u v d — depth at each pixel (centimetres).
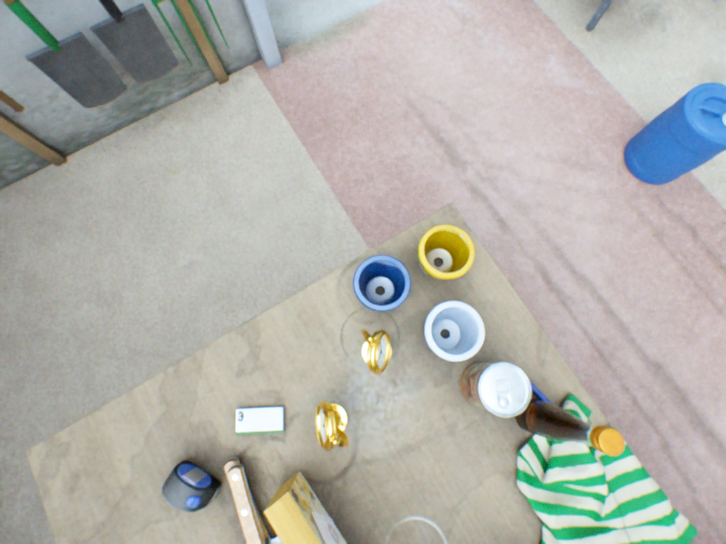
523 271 153.8
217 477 59.1
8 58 125.4
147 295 153.0
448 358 55.7
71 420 141.2
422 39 183.8
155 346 147.8
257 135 171.2
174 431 60.9
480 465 59.1
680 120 134.9
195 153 169.3
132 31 129.4
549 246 156.3
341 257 156.2
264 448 60.1
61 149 165.2
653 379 142.5
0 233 160.7
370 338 53.1
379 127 171.5
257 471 59.3
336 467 59.3
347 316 65.4
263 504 58.1
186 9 140.2
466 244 61.0
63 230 160.7
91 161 168.9
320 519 52.3
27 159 160.5
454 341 63.5
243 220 160.8
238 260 156.3
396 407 61.5
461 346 61.3
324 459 59.6
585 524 56.5
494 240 157.3
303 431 60.7
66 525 57.6
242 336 64.7
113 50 131.4
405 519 57.4
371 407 61.6
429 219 69.7
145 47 136.5
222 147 169.8
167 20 142.6
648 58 179.8
